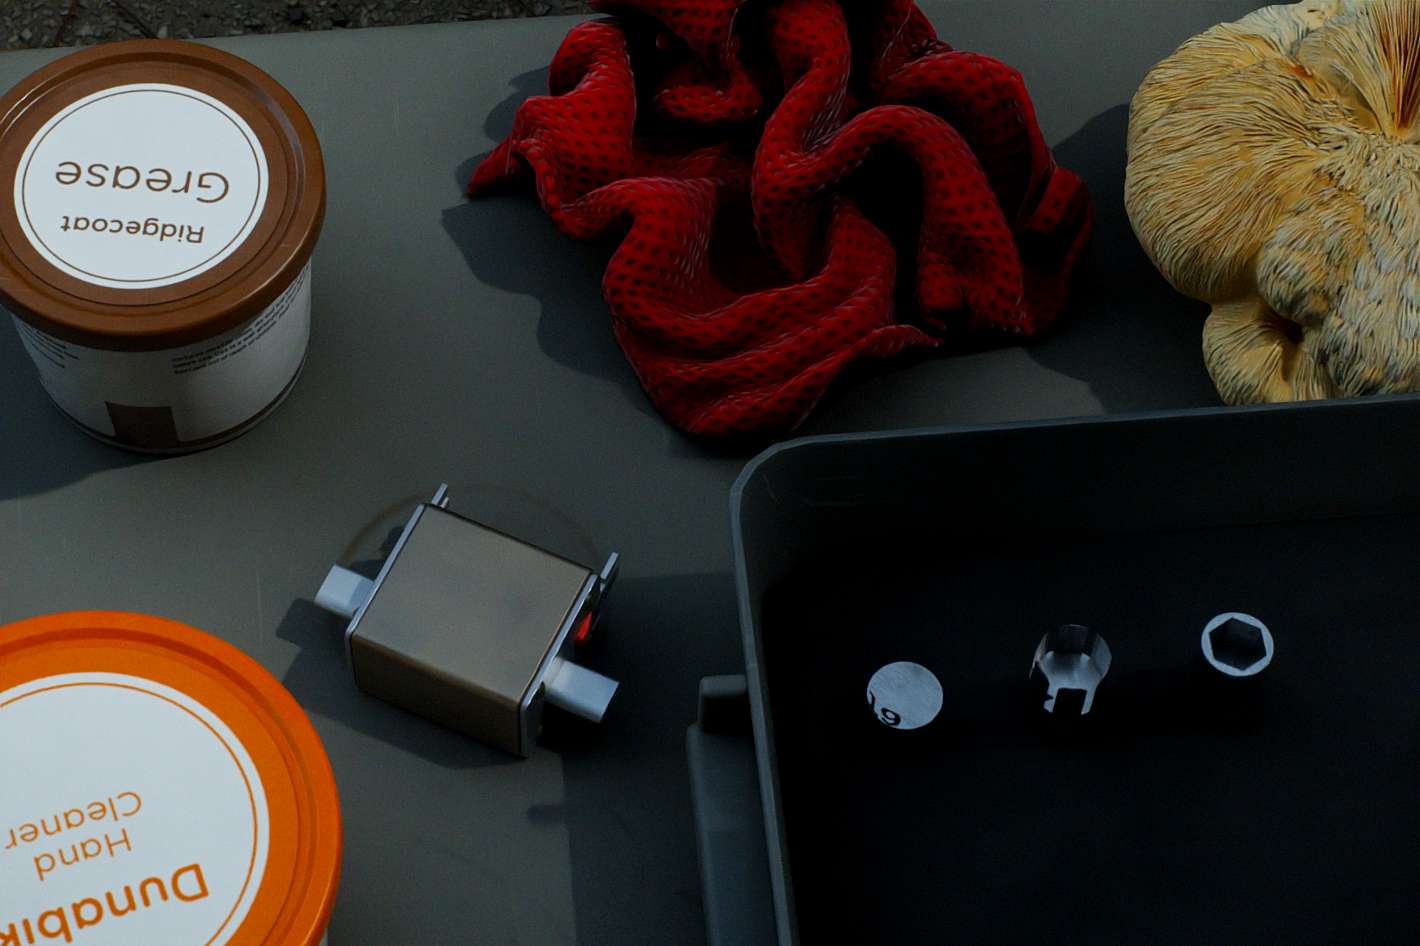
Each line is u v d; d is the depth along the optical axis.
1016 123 0.932
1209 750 0.840
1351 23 0.912
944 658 0.851
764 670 0.833
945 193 0.913
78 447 0.912
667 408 0.917
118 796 0.761
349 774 0.864
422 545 0.864
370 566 0.895
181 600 0.889
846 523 0.866
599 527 0.903
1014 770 0.836
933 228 0.920
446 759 0.867
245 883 0.750
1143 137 0.909
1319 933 0.815
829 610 0.857
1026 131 0.932
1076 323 0.939
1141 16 0.995
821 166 0.912
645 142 0.957
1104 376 0.930
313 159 0.870
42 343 0.871
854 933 0.813
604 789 0.864
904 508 0.864
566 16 0.995
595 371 0.928
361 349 0.930
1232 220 0.888
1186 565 0.866
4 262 0.852
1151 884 0.821
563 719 0.873
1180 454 0.857
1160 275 0.948
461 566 0.861
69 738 0.768
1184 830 0.828
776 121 0.922
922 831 0.827
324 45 0.983
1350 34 0.909
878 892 0.818
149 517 0.901
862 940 0.812
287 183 0.867
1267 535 0.871
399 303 0.938
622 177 0.934
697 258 0.927
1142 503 0.872
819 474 0.849
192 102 0.880
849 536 0.871
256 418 0.911
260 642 0.883
